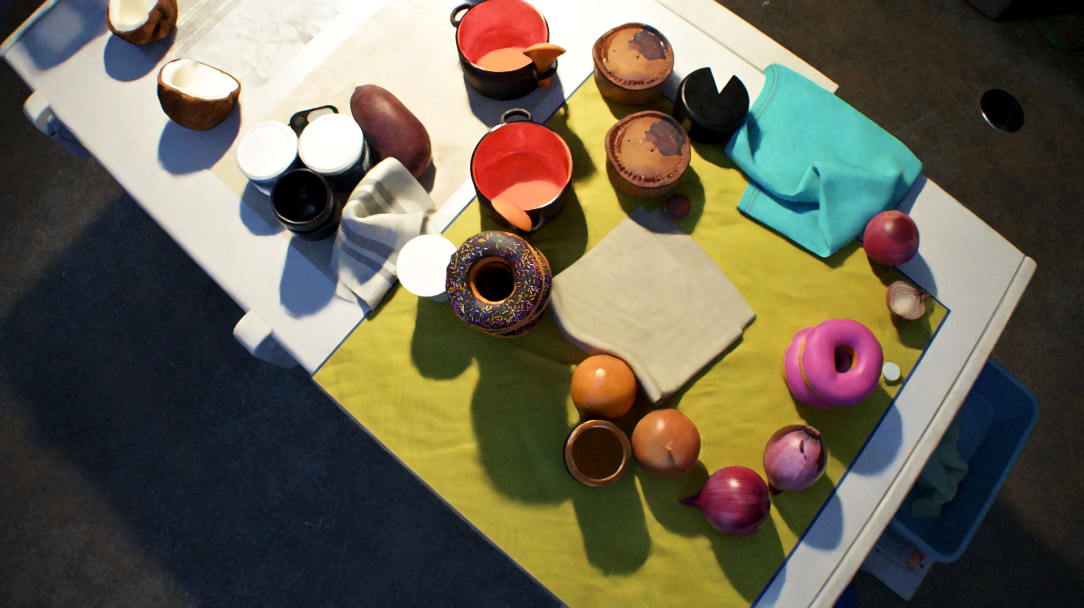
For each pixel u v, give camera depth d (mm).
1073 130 1874
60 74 918
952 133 1864
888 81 1910
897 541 1092
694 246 837
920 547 988
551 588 729
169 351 1689
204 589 1527
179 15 942
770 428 776
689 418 780
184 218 851
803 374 739
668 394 763
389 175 811
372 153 860
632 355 789
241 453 1619
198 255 837
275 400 1656
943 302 819
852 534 743
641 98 868
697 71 849
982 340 805
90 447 1618
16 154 1855
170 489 1592
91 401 1651
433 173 866
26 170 1840
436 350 803
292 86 904
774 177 849
